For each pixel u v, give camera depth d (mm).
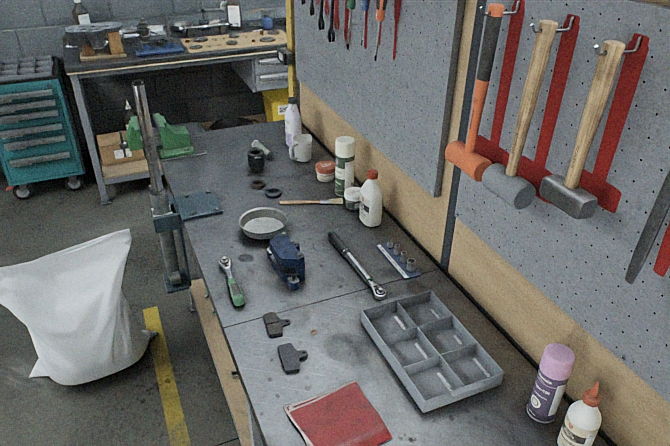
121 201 3627
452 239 1493
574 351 1145
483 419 1139
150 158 1677
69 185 3699
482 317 1396
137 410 2245
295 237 1689
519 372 1245
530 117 1001
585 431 1016
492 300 1380
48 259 2003
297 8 2141
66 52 3314
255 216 1750
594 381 1110
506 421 1135
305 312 1408
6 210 3525
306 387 1206
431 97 1402
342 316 1396
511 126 1146
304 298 1453
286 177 2012
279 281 1511
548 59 1015
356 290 1481
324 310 1414
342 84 1897
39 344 2121
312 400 1170
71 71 3084
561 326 1166
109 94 3904
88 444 2113
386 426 1115
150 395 2309
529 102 986
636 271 851
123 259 2128
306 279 1519
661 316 906
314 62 2095
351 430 1108
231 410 2017
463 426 1125
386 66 1584
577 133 988
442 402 1156
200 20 3774
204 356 2493
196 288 2593
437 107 1386
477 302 1447
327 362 1267
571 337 1145
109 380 2374
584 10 919
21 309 1982
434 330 1348
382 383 1217
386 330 1349
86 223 3404
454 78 1325
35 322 2013
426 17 1347
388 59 1565
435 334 1339
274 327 1349
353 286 1495
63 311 2070
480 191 1294
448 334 1339
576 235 1042
